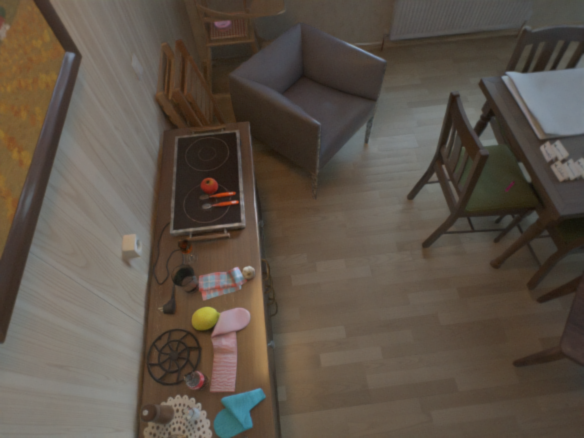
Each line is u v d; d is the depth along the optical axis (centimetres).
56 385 80.8
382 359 201.3
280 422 187.3
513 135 182.1
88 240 101.3
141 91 159.7
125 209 128.4
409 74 319.2
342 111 231.9
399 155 273.7
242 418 113.5
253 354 124.7
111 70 130.3
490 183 201.6
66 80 94.6
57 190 89.6
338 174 266.3
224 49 322.6
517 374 195.6
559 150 173.0
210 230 147.1
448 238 237.7
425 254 232.4
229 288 136.8
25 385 71.6
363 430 184.5
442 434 182.7
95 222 106.4
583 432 181.5
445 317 212.0
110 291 110.6
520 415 185.9
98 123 115.5
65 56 96.3
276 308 197.9
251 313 131.9
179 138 170.6
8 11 76.4
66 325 86.9
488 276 223.8
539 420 184.6
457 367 198.2
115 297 113.3
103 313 104.9
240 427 113.6
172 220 148.1
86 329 95.2
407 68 323.3
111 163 121.5
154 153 167.7
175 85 185.3
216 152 165.7
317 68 237.6
